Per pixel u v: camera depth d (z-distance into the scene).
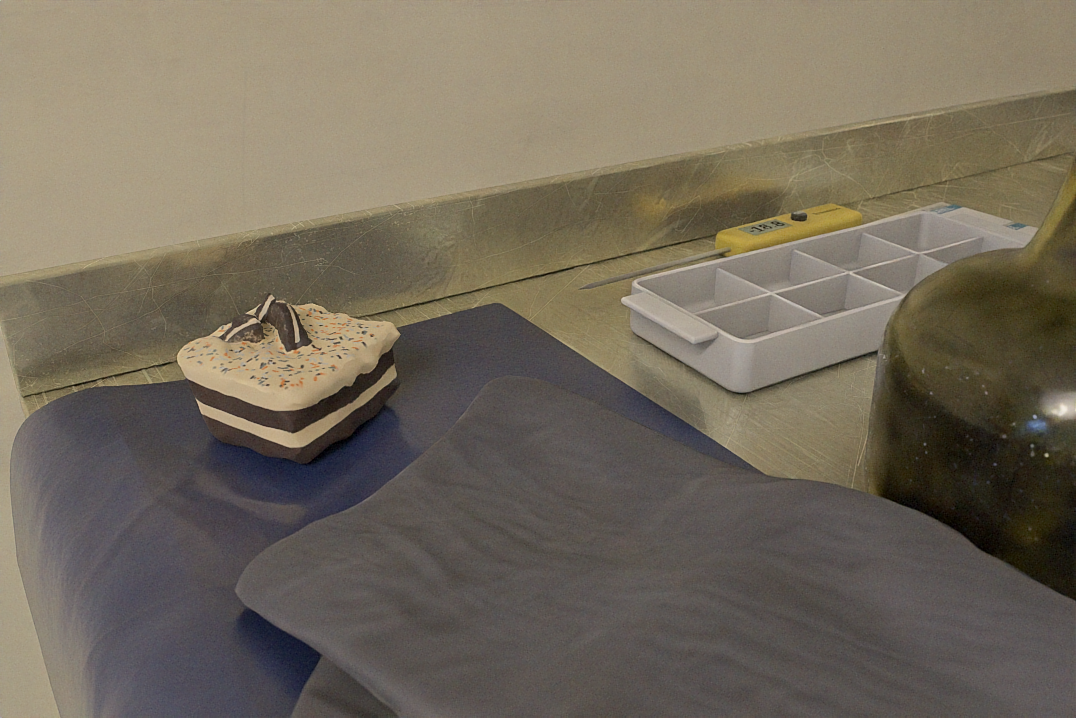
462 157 0.580
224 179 0.510
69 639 0.352
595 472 0.405
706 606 0.298
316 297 0.550
